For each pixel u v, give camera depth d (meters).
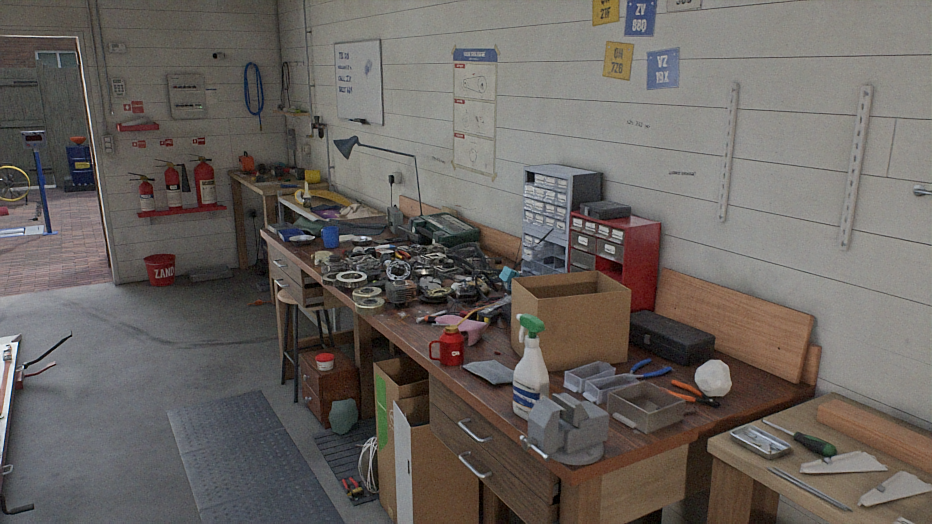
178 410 3.683
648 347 2.173
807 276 1.926
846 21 1.733
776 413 1.782
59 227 8.011
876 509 1.394
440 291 2.674
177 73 5.718
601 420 1.587
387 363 2.759
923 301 1.665
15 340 4.302
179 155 5.873
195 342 4.614
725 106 2.085
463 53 3.373
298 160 6.077
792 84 1.884
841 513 1.382
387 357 4.365
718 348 2.170
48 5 5.173
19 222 8.277
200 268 6.181
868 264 1.770
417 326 2.392
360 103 4.601
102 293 5.632
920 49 1.594
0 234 7.793
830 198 1.835
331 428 3.504
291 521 2.776
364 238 3.567
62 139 10.625
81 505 2.890
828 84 1.796
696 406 1.787
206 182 5.863
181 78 5.665
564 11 2.673
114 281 5.845
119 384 4.001
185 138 5.866
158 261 5.722
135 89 5.591
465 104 3.424
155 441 3.386
